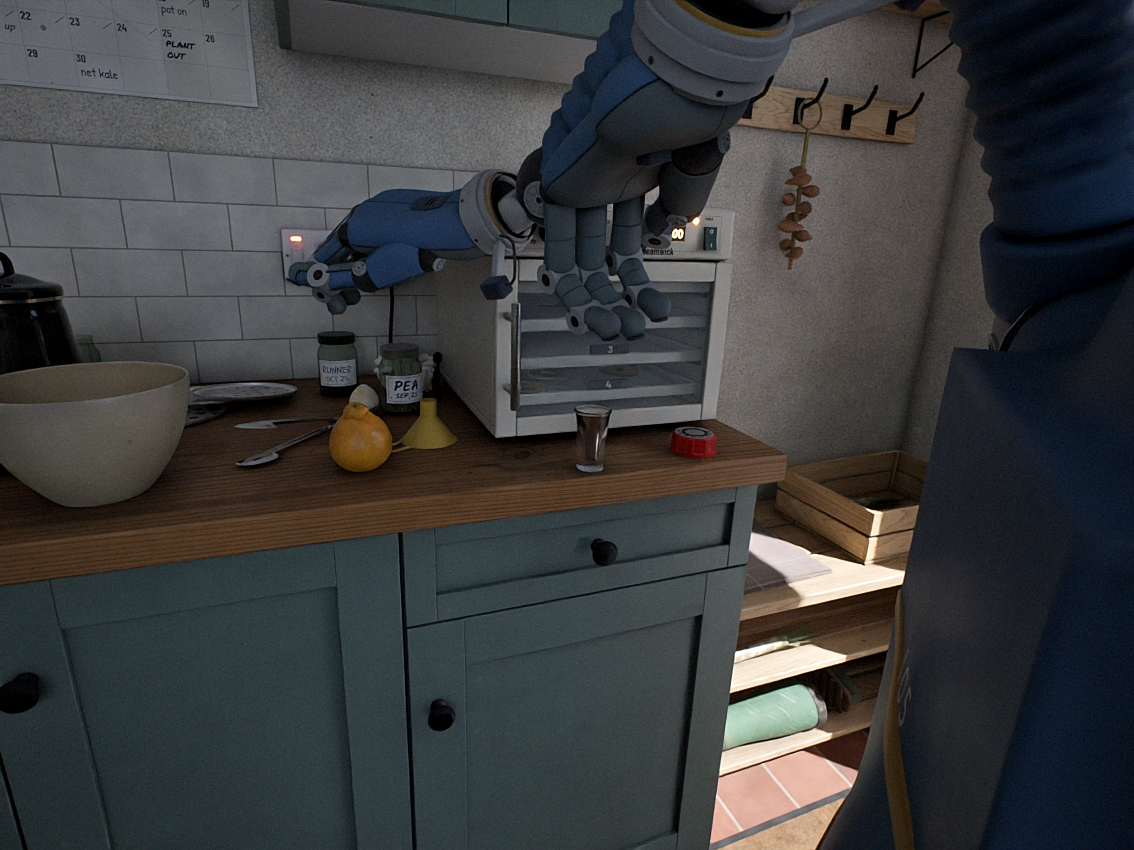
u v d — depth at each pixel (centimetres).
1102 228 43.6
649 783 100.9
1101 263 43.2
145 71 96.3
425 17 83.8
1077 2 38.1
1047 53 39.6
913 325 169.3
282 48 101.7
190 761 72.0
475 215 65.0
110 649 65.4
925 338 171.1
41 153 94.3
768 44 33.1
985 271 50.6
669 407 91.1
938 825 26.1
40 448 56.6
